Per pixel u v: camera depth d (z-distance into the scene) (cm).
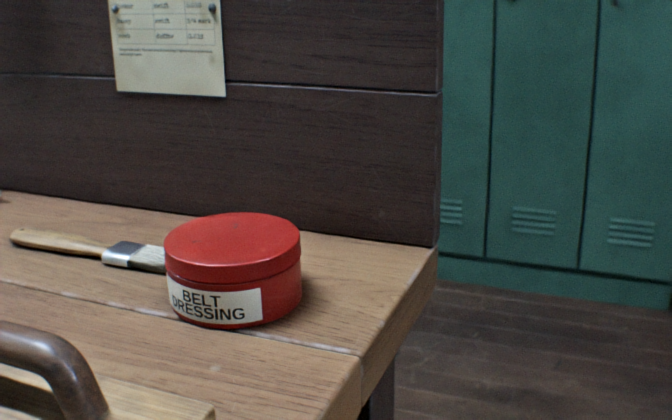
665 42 206.8
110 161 82.6
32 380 47.1
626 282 237.3
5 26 82.1
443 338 225.4
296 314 60.1
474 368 209.3
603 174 226.8
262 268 56.9
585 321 231.4
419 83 66.3
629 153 221.5
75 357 42.5
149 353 54.8
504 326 230.7
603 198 229.2
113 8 75.2
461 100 236.2
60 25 79.0
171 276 59.1
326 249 71.9
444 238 254.7
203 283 56.7
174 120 77.5
